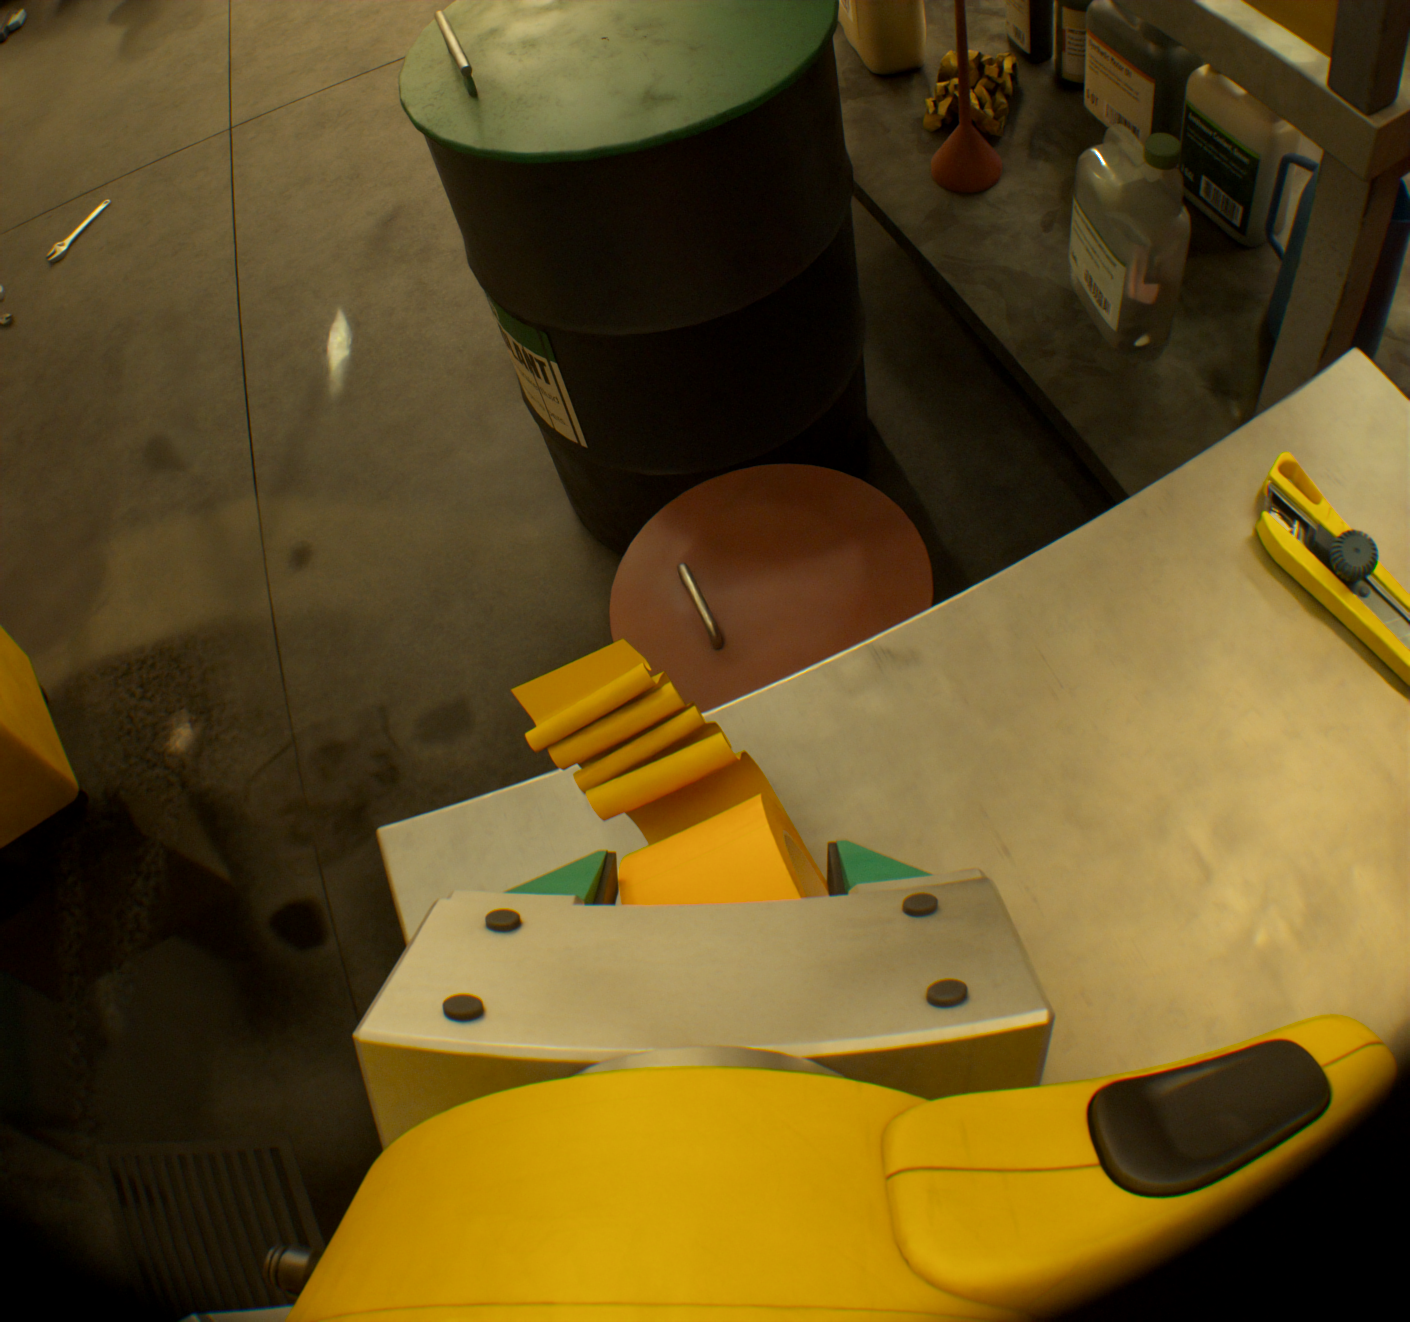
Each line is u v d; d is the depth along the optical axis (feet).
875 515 3.235
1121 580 1.224
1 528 5.864
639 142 3.112
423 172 7.720
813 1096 0.262
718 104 3.160
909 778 1.109
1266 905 0.826
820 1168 0.220
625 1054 0.371
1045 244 4.514
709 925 0.491
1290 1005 0.713
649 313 3.599
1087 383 3.888
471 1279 0.175
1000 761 1.091
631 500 4.392
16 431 6.562
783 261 3.634
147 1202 2.563
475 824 1.185
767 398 3.976
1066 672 1.153
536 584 4.863
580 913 0.516
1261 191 3.943
